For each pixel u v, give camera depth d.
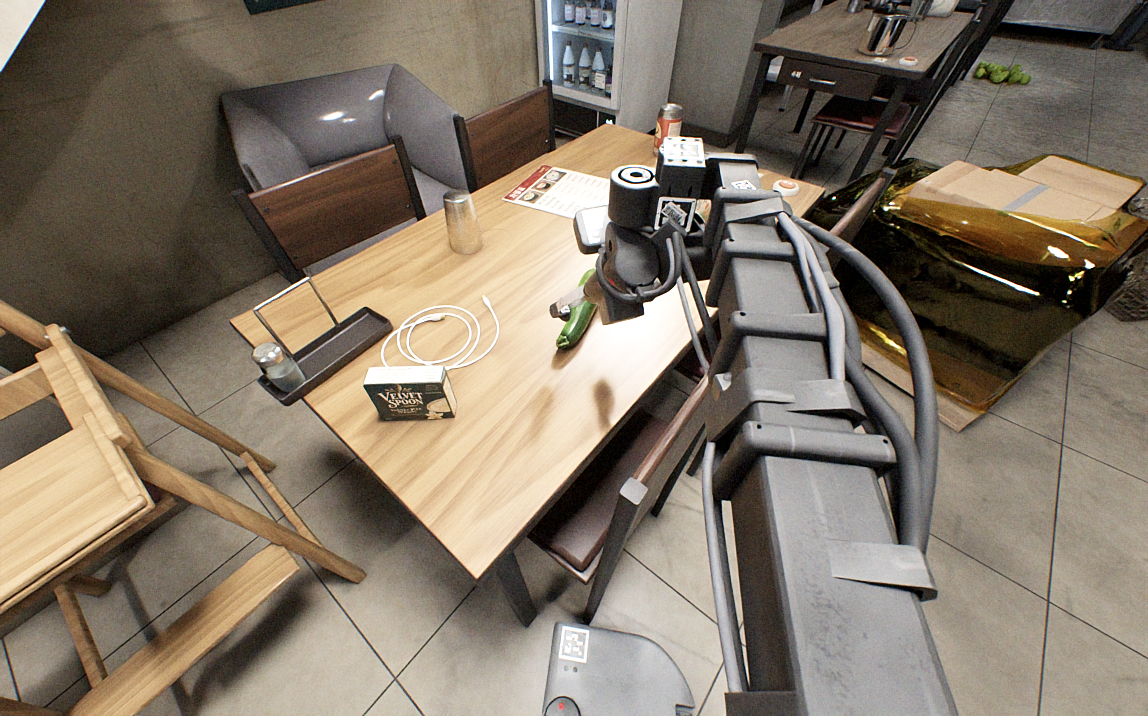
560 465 0.589
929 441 0.159
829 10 2.312
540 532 0.785
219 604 0.852
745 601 0.169
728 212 0.296
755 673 0.152
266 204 0.853
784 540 0.149
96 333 1.646
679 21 2.537
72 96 1.327
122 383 0.881
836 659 0.127
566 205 1.027
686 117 2.894
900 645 0.129
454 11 2.107
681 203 0.343
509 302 0.809
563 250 0.915
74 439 0.606
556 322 0.772
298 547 0.960
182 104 1.524
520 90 2.656
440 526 0.537
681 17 2.555
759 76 2.023
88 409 0.661
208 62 1.523
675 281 0.356
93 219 1.491
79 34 1.281
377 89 1.738
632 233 0.387
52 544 0.511
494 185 1.104
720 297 0.280
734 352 0.227
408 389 0.582
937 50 1.812
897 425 0.166
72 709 0.748
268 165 1.299
